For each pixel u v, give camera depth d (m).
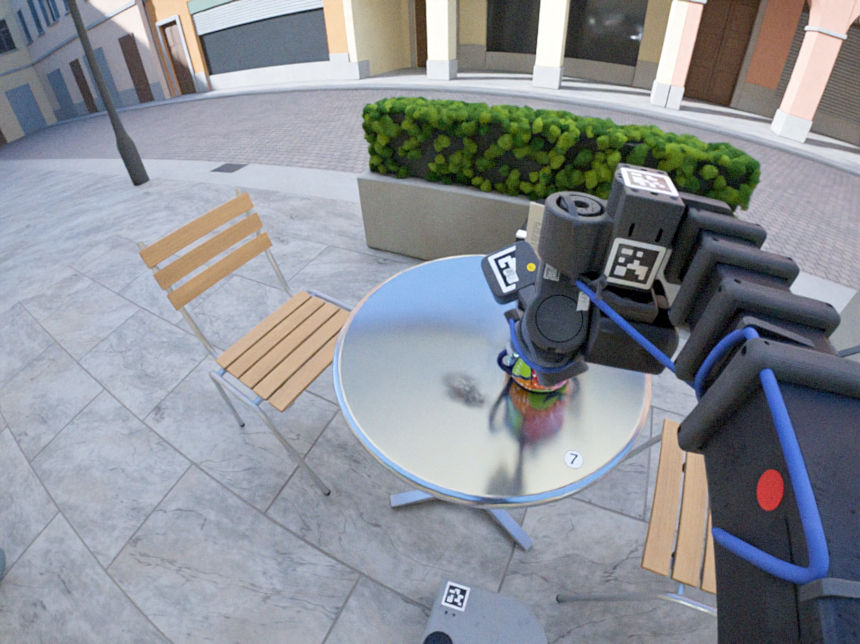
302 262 2.208
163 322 1.848
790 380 0.089
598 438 0.520
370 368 0.638
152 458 1.250
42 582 0.851
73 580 0.879
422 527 1.089
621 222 0.182
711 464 0.111
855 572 0.050
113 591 0.878
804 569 0.056
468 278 0.818
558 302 0.234
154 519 1.074
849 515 0.059
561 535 1.045
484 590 0.821
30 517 1.012
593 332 0.219
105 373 1.575
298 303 1.216
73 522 1.027
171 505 1.117
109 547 0.981
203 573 0.959
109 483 1.157
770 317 0.114
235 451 1.288
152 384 1.526
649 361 0.207
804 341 0.103
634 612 0.852
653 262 0.189
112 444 1.284
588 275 0.219
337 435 1.342
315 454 1.284
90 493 1.118
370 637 0.855
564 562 0.983
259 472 1.228
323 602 0.922
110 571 0.923
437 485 0.479
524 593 0.928
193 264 0.974
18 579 0.839
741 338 0.111
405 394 0.595
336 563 1.007
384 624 0.881
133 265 2.331
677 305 0.169
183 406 1.437
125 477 1.182
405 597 0.938
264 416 0.934
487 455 0.511
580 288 0.214
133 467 1.215
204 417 1.398
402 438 0.537
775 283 0.132
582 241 0.203
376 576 0.980
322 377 1.549
